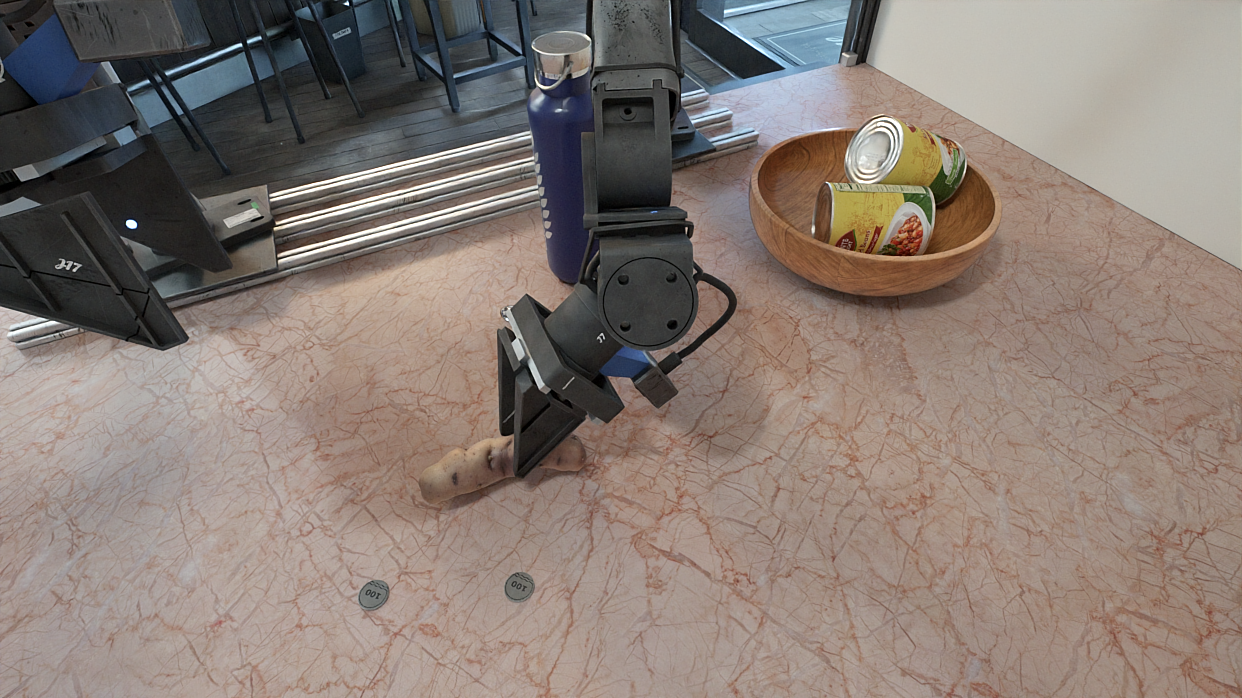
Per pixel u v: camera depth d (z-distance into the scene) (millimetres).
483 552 495
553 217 640
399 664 441
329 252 739
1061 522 496
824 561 481
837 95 1001
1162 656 427
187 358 652
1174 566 469
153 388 625
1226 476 518
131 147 323
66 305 278
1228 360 602
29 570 498
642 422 576
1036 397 580
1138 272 692
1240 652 427
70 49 266
